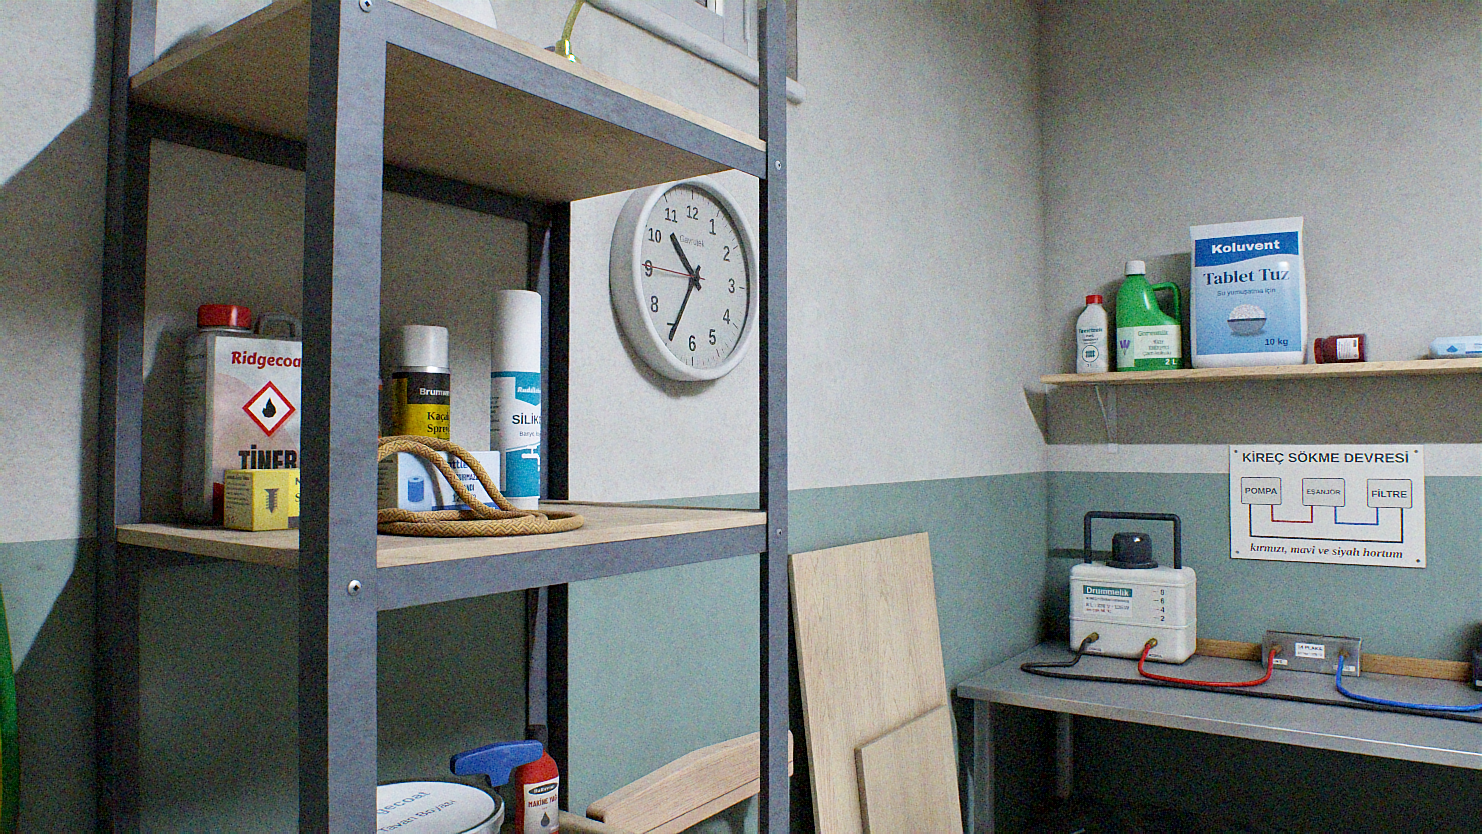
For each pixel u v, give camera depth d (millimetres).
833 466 1818
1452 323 2206
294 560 648
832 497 1813
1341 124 2348
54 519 803
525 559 755
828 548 1776
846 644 1776
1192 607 2410
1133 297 2510
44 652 794
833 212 1840
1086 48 2716
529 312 1017
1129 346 2507
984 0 2470
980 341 2385
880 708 1840
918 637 2000
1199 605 2505
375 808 640
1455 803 2167
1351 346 2187
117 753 831
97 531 825
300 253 989
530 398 1014
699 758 1346
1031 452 2650
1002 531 2471
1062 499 2720
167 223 884
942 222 2227
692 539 918
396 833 748
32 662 786
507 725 1190
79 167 824
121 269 816
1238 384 2469
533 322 1021
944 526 2197
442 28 703
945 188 2245
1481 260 2176
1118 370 2533
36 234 797
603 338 1341
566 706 1218
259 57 760
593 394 1323
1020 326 2605
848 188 1888
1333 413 2343
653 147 1010
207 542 717
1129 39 2649
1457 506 2190
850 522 1863
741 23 1726
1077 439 2701
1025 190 2664
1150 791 2557
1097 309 2610
